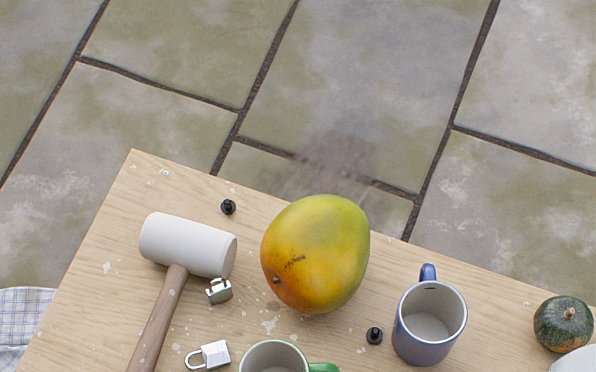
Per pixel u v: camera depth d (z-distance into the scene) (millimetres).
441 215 1846
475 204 1855
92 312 978
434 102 1938
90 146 1897
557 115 1929
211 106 1934
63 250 1815
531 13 2020
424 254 1003
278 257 888
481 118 1926
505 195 1862
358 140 1905
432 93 1946
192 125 1916
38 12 2014
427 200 1858
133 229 1012
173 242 940
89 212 1845
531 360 961
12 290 1765
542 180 1875
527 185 1871
